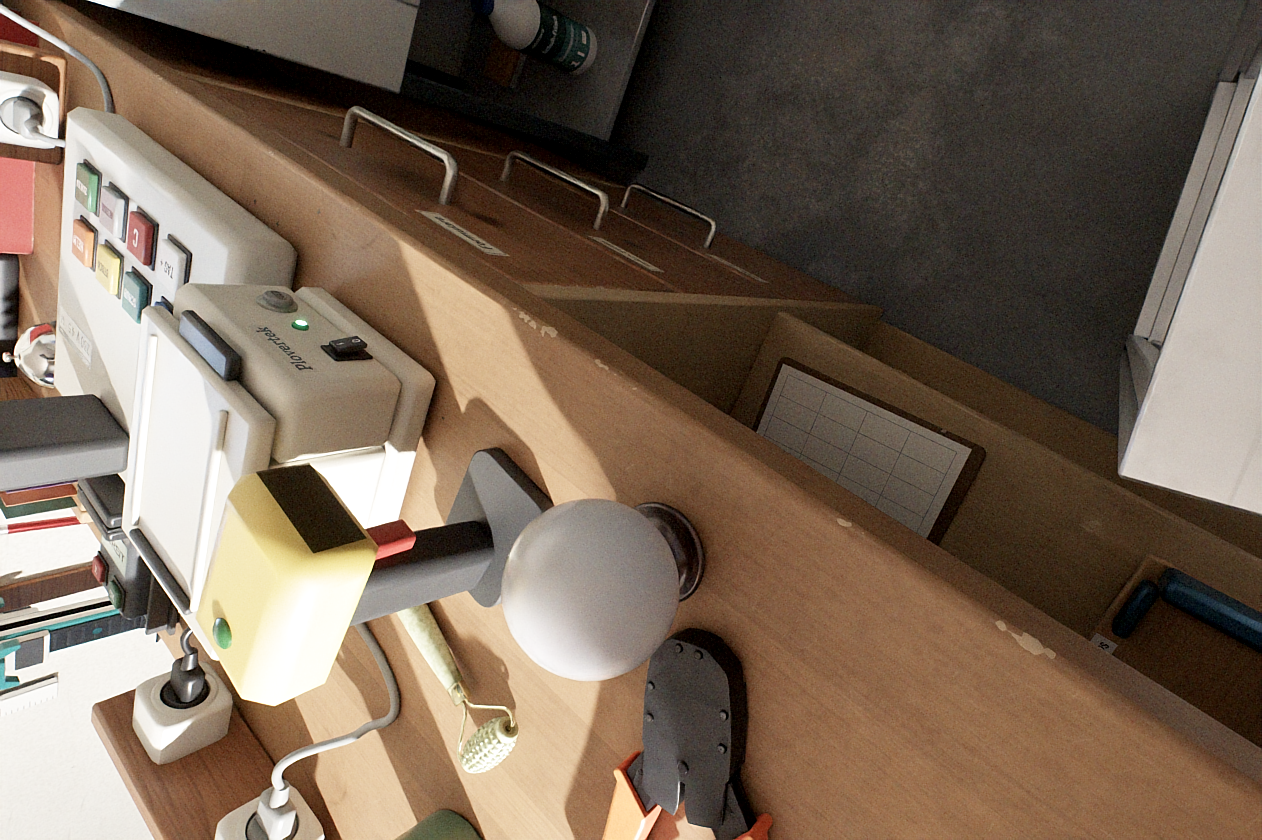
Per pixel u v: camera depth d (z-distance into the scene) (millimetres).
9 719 1477
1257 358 230
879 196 1184
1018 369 1091
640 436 361
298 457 384
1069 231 1032
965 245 1116
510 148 1211
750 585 333
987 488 661
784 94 1259
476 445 435
